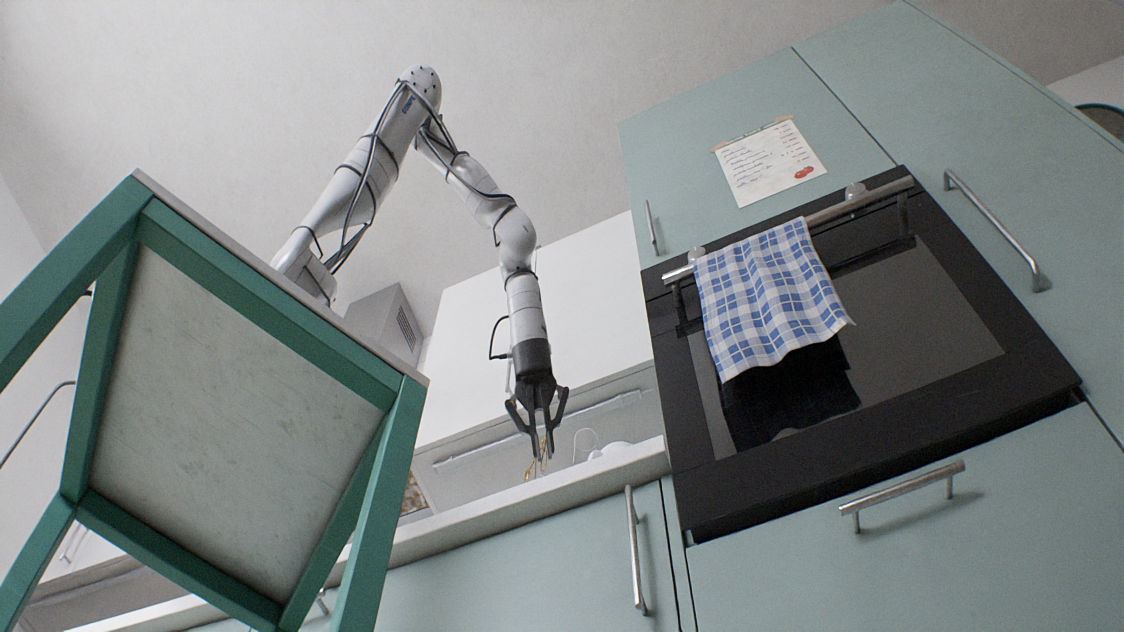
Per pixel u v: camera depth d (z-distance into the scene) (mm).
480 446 1746
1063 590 648
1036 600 655
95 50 2281
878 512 814
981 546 725
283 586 888
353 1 2234
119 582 2013
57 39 2254
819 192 1358
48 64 2295
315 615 1084
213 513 825
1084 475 721
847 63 1724
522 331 1173
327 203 1048
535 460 1183
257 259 671
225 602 860
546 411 1154
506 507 1032
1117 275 891
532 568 976
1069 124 1175
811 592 779
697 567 867
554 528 1013
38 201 2553
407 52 2315
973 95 1379
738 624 790
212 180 2527
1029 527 712
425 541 1067
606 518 986
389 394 697
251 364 718
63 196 2545
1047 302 918
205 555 863
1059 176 1090
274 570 873
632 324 1748
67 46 2268
